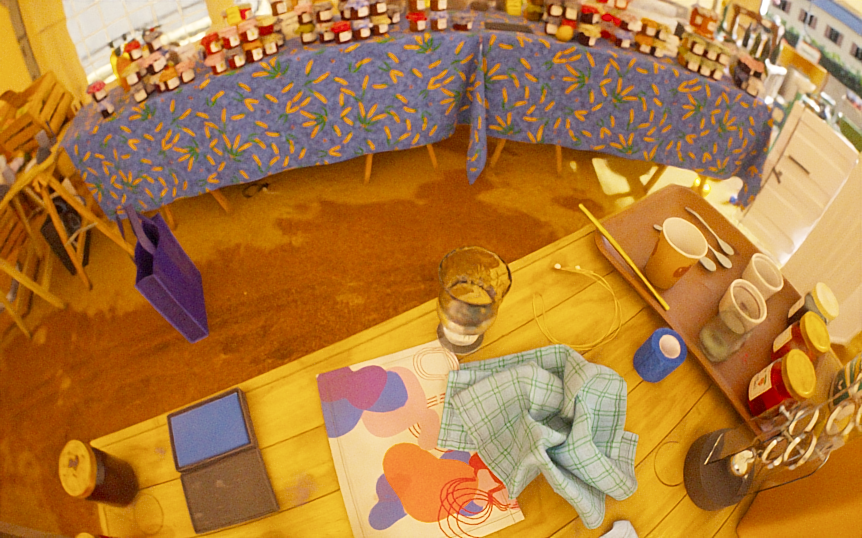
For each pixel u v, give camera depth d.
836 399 0.257
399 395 0.351
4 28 0.841
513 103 1.462
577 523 0.259
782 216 1.300
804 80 1.542
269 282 1.391
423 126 1.523
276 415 0.335
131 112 1.020
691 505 0.248
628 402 0.337
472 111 1.462
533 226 1.586
